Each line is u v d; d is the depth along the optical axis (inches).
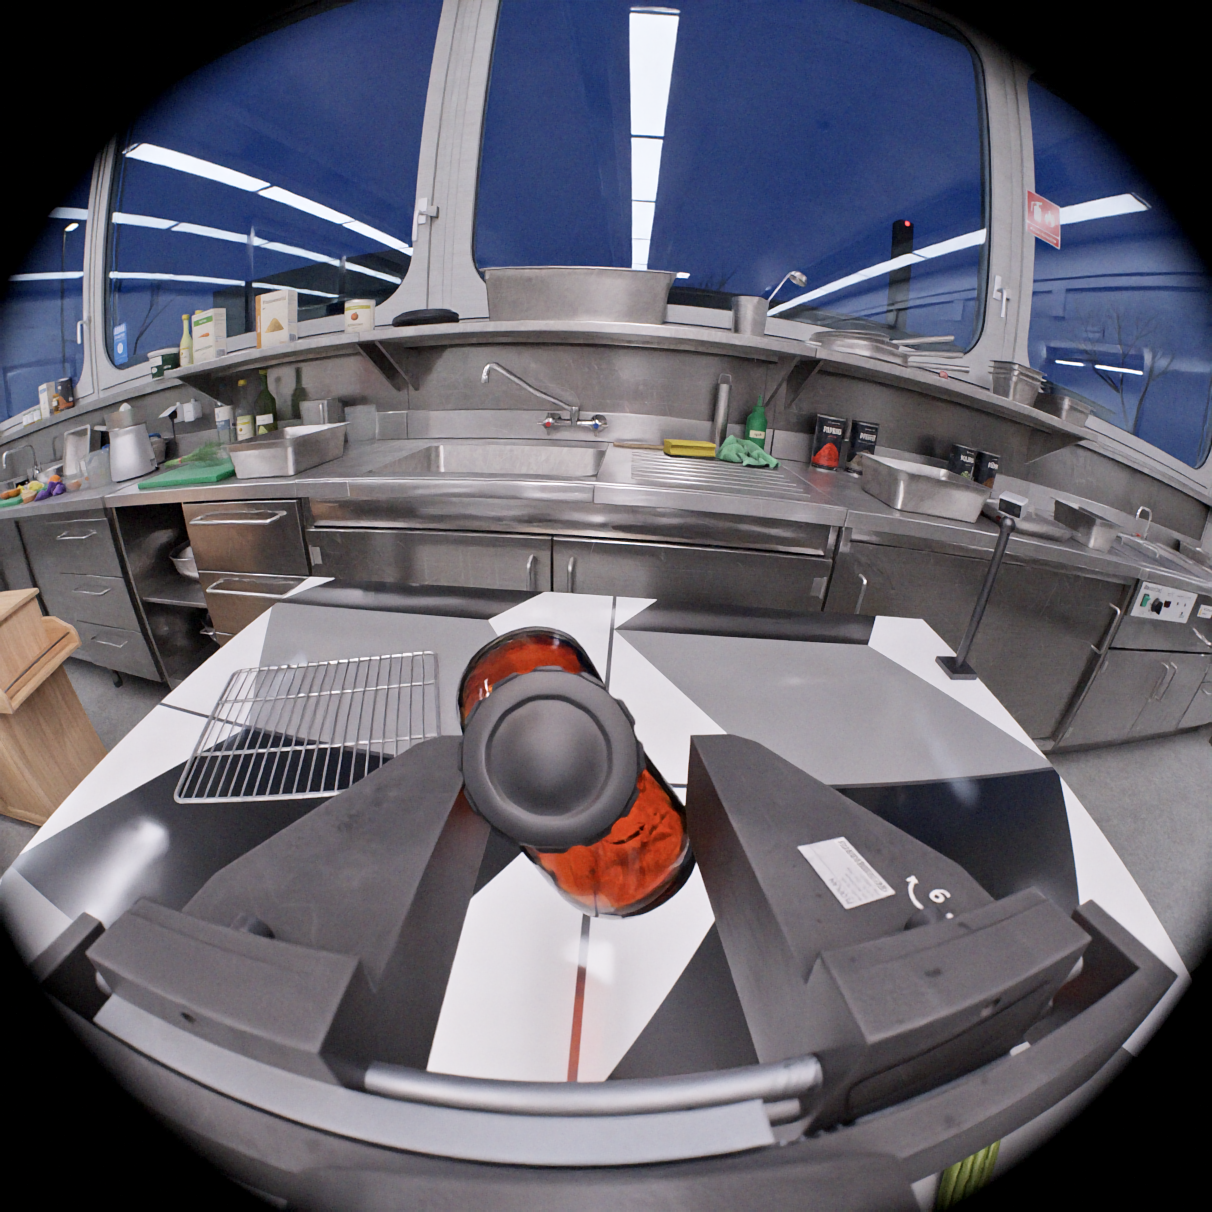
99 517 40.90
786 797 3.30
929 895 2.10
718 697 24.73
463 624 29.90
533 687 3.17
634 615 32.35
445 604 32.16
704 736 4.38
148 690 59.14
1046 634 44.24
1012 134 34.49
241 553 42.43
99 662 52.35
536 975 11.67
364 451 53.24
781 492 41.70
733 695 24.93
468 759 3.00
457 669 25.53
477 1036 9.71
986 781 18.68
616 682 25.49
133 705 55.17
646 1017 10.65
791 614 33.87
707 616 32.83
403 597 32.72
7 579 47.60
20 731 26.62
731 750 4.09
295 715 20.66
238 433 56.68
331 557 42.37
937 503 40.05
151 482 40.36
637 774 3.00
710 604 34.53
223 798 15.13
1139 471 56.42
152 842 12.39
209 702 20.34
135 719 52.65
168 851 12.34
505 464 57.62
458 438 62.08
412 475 40.27
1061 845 14.48
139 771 15.16
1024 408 44.20
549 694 3.16
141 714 53.93
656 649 28.67
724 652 28.76
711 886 3.40
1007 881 13.55
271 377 58.29
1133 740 57.88
